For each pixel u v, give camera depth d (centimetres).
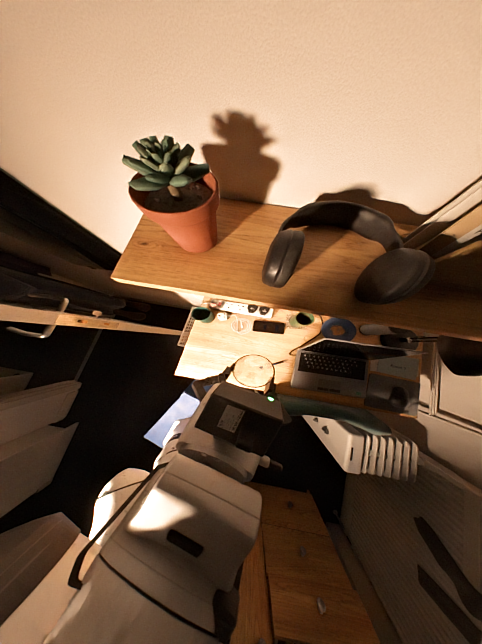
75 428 126.2
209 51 11.6
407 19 9.4
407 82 11.5
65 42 12.3
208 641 6.8
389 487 85.3
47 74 14.1
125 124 16.8
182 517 7.6
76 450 123.8
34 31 12.0
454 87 11.4
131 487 39.0
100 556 8.7
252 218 22.6
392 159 15.9
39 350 139.3
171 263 21.1
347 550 100.0
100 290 126.6
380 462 71.7
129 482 39.8
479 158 14.8
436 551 62.0
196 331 69.3
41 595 9.3
